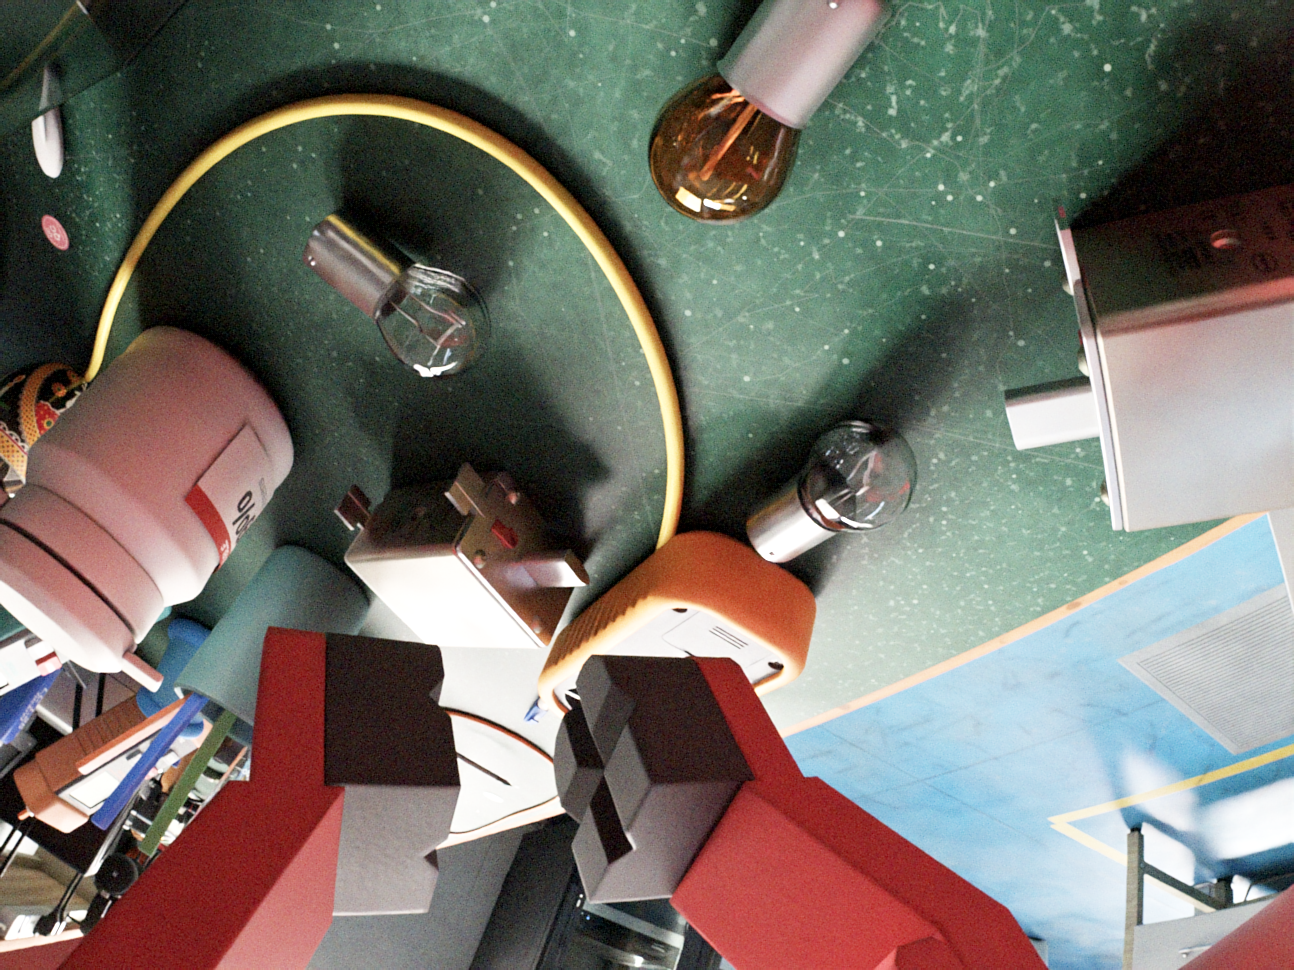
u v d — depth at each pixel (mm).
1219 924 1283
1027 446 127
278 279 179
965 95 103
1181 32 83
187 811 1190
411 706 54
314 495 251
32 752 657
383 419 207
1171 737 1354
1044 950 2559
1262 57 80
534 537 213
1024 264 119
